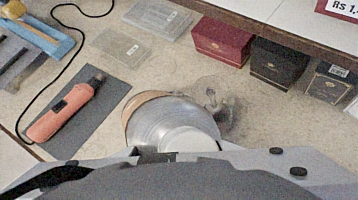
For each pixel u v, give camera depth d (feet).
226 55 2.185
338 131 1.940
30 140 2.400
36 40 2.669
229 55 2.156
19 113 2.541
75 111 2.342
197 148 0.568
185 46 2.485
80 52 2.696
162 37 2.559
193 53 2.438
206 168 0.166
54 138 2.351
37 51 2.576
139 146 0.637
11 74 2.523
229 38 2.050
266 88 2.173
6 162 5.722
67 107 2.272
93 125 2.328
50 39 2.602
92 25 2.811
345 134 1.924
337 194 0.326
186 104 0.688
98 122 2.331
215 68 2.334
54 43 2.572
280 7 1.093
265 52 1.789
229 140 2.064
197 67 2.372
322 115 2.006
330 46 0.986
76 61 2.660
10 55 2.623
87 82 2.353
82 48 2.712
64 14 2.956
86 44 2.723
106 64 2.575
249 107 2.137
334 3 0.961
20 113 2.538
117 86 2.441
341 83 1.710
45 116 2.252
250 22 1.097
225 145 0.602
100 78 2.378
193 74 2.352
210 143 0.573
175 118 0.636
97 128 2.321
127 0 2.858
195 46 2.354
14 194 0.178
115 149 2.212
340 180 0.326
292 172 0.344
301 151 0.424
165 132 0.622
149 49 2.444
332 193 0.325
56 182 0.224
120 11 2.814
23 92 2.632
